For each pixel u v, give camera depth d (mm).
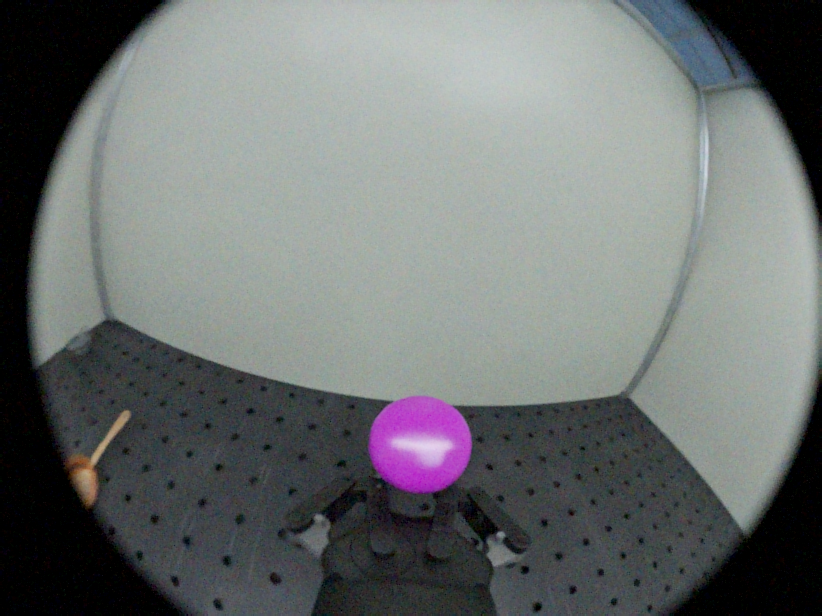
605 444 304
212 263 237
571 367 385
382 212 250
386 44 165
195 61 100
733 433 131
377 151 223
